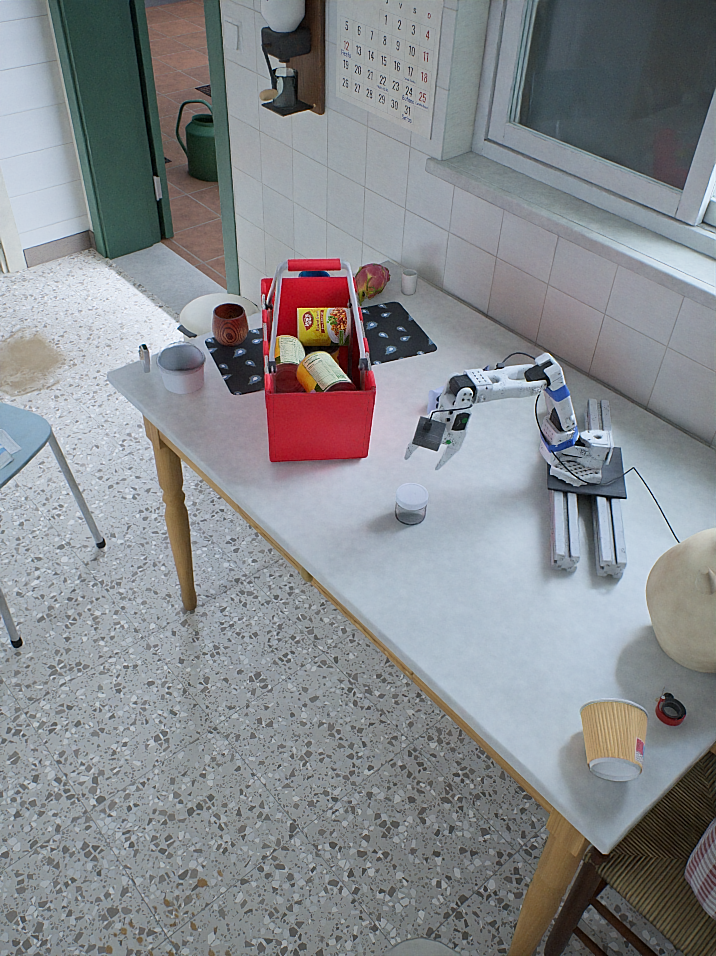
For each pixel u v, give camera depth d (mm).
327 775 1966
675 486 1593
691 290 1568
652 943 1730
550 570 1431
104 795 1917
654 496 1571
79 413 2897
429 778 1969
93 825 1867
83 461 2722
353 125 2106
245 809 1902
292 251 2548
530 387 1355
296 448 1563
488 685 1262
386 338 1920
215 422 1689
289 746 2016
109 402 2946
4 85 3153
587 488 1513
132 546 2463
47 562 2409
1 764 1965
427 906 1765
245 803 1912
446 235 2019
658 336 1686
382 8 1870
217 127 2564
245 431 1671
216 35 2373
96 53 3163
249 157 2511
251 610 2306
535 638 1327
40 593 2328
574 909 1520
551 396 1410
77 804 1901
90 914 1736
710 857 1251
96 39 3137
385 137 2037
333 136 2181
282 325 1744
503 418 1726
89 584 2356
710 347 1609
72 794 1917
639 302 1686
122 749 1999
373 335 1928
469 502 1545
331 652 2214
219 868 1808
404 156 2015
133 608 2300
